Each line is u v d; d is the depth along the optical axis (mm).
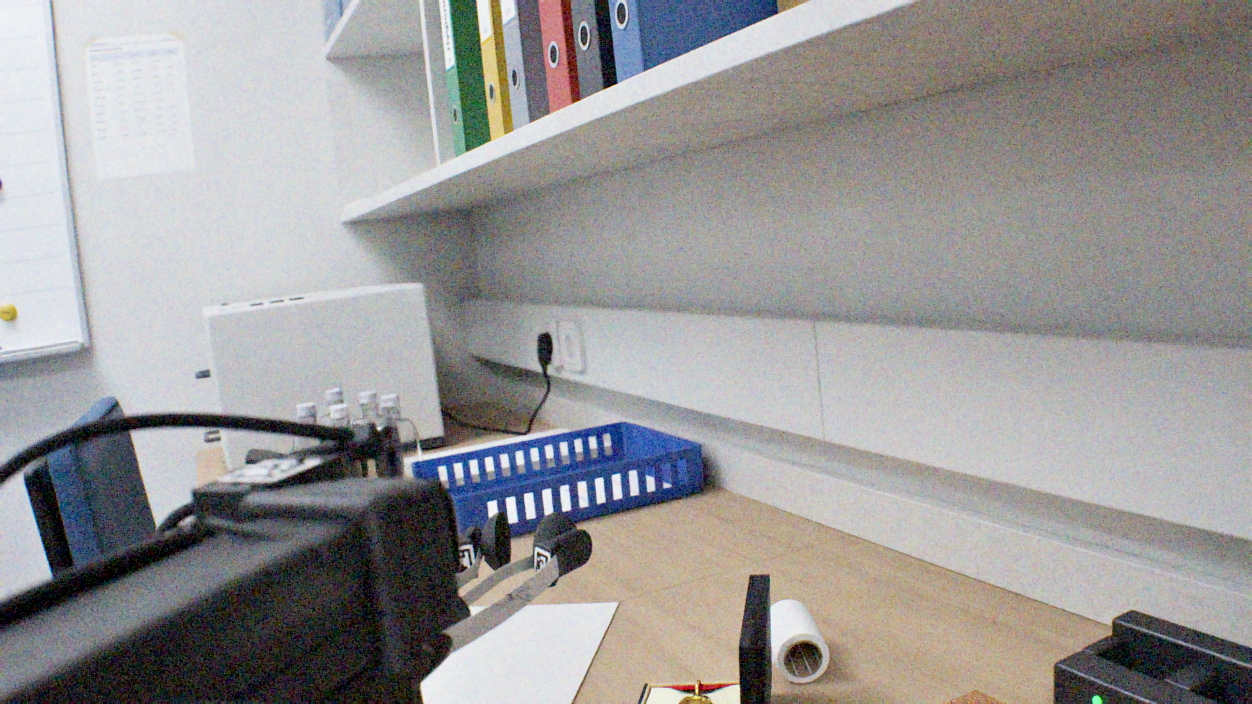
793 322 1069
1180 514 649
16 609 232
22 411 1904
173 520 380
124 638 216
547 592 1005
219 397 1644
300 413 1452
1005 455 804
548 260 1873
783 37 566
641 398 1578
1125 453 688
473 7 1220
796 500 1165
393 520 307
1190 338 651
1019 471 792
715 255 1297
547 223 1849
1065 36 592
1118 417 691
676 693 721
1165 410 651
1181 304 677
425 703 767
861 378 973
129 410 2000
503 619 513
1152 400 660
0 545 1896
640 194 1473
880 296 1001
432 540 334
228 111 2049
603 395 1722
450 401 2305
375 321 1752
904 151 933
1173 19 547
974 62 686
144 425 321
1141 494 679
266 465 372
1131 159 698
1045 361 750
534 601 983
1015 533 841
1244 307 630
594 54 832
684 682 734
